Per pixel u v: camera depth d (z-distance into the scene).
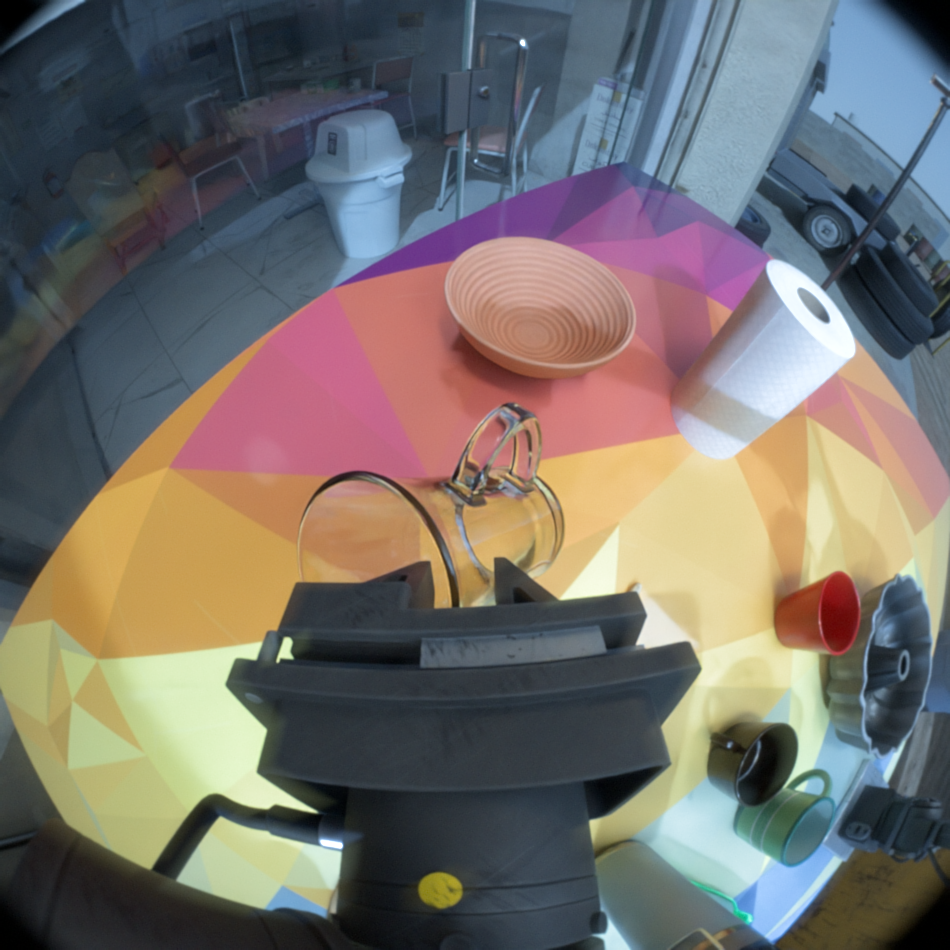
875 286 1.768
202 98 2.394
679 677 0.069
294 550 0.379
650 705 0.066
